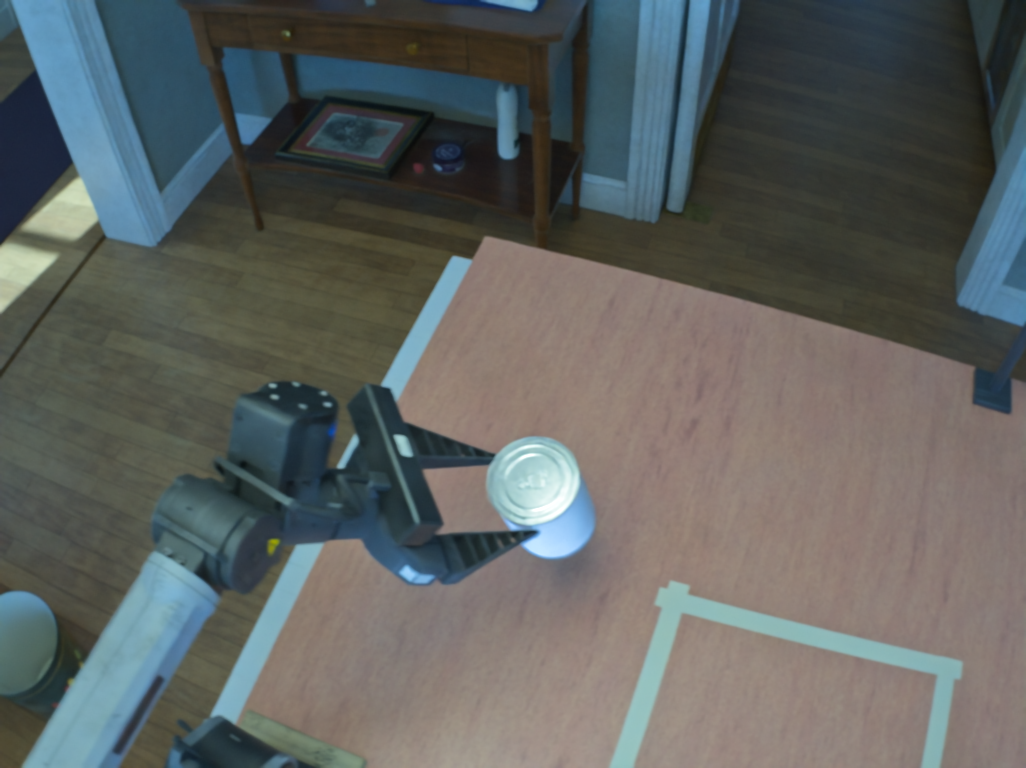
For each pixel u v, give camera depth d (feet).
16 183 8.490
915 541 3.224
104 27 6.158
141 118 7.032
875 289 7.220
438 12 5.339
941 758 2.699
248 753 2.291
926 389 3.657
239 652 5.464
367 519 2.156
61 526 6.016
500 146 6.959
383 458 2.094
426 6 5.395
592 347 3.830
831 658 2.965
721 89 8.735
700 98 6.939
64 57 6.042
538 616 3.114
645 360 3.782
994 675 2.865
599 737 2.841
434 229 7.718
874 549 3.215
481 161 7.028
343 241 7.667
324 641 3.066
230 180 8.258
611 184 7.525
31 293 7.476
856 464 3.444
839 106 8.830
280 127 7.432
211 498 1.807
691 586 3.163
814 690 2.898
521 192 6.788
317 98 7.868
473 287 4.053
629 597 3.147
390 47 5.667
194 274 7.503
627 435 3.560
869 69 9.316
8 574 5.766
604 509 3.365
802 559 3.207
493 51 5.449
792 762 2.747
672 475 3.445
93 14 5.903
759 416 3.598
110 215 7.565
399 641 3.066
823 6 10.213
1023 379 6.616
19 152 8.844
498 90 6.609
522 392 3.698
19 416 6.629
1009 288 6.751
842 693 2.883
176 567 1.716
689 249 7.511
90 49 6.048
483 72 5.613
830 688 2.898
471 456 2.554
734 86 9.008
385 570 3.233
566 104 7.052
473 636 3.074
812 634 3.024
